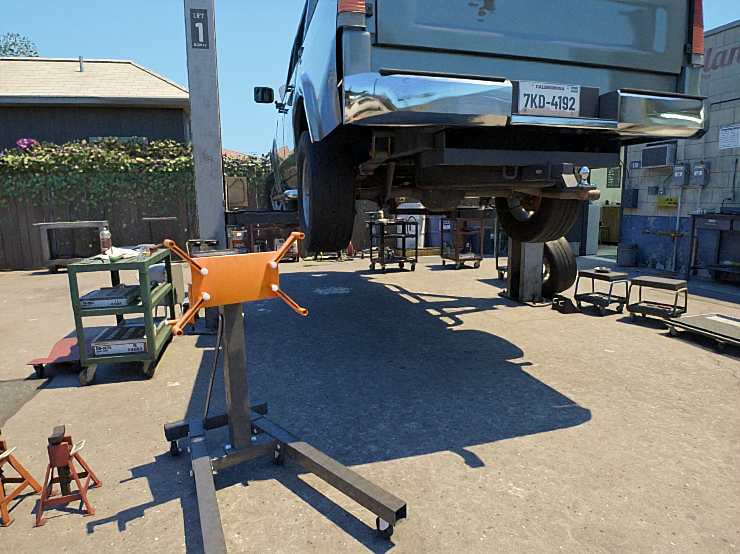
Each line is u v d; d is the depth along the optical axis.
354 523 1.481
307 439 2.027
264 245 8.226
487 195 3.109
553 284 4.659
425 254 8.783
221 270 1.483
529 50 1.815
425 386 2.596
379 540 1.402
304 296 5.157
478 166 2.061
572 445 1.929
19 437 2.034
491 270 6.860
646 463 1.773
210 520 1.290
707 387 2.474
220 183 3.651
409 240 8.786
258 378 2.749
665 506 1.513
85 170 7.607
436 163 1.912
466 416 2.221
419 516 1.510
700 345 3.195
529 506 1.545
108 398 2.469
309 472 1.774
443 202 2.856
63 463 1.519
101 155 7.628
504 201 3.434
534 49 1.819
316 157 2.465
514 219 3.334
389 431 2.089
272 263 1.541
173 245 1.330
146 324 2.673
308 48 2.463
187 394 2.522
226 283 1.499
